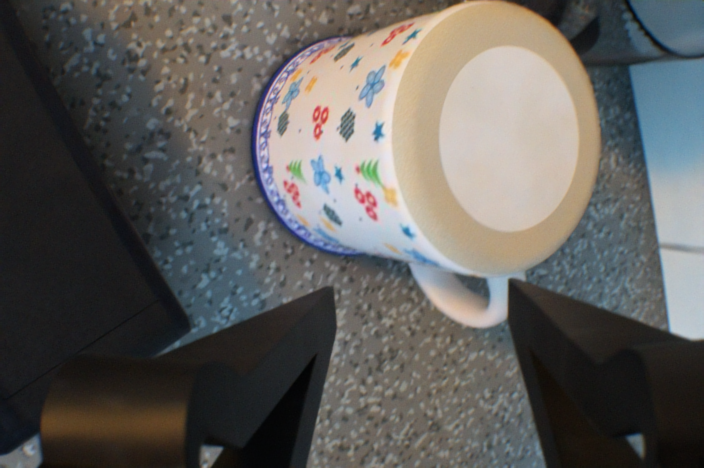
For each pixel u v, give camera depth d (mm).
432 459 309
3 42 171
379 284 288
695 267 356
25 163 176
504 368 325
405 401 299
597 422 93
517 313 140
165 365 85
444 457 313
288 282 268
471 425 319
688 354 77
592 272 349
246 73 252
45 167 179
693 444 72
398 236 195
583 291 347
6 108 173
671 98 335
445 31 181
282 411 127
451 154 184
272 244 263
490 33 187
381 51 193
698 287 359
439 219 184
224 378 90
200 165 247
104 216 188
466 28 183
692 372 75
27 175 177
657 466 73
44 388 183
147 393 81
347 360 283
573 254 341
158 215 241
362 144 189
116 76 230
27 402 181
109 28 227
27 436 183
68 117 181
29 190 178
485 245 192
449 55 181
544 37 197
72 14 220
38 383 182
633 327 107
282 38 258
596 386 93
